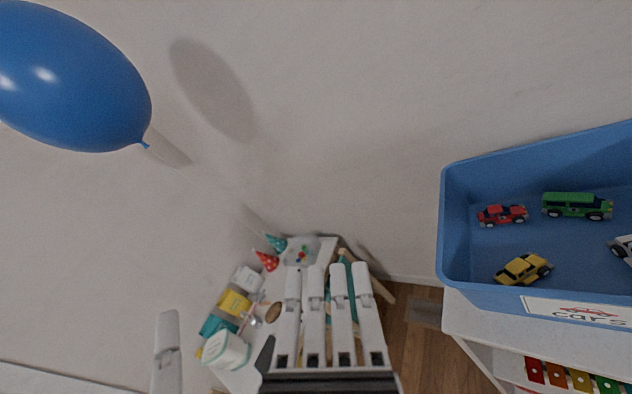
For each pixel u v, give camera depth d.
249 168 0.963
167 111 0.880
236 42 0.536
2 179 0.713
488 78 0.395
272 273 1.191
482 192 0.484
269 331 0.924
